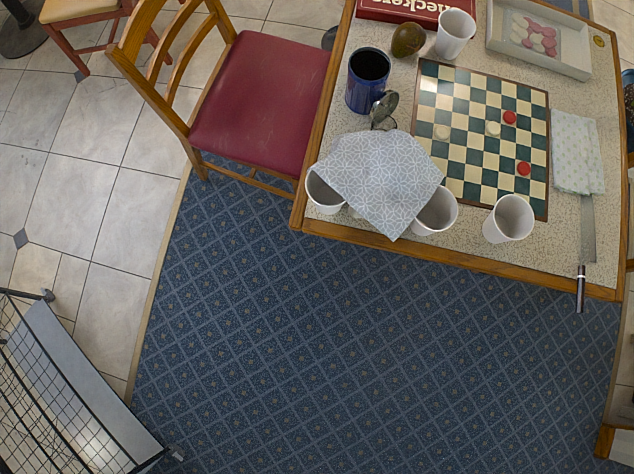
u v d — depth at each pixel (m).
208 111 1.288
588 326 1.642
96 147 1.788
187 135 1.309
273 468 1.555
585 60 1.014
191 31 1.890
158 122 1.804
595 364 1.612
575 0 1.950
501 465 1.547
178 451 1.510
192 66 1.853
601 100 1.012
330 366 1.626
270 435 1.579
